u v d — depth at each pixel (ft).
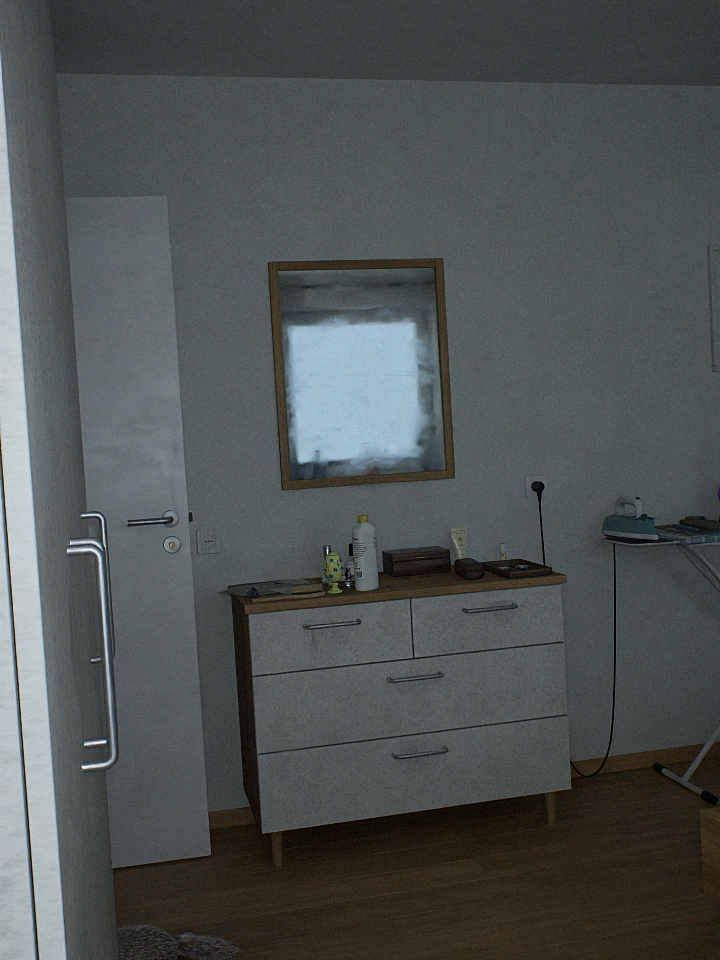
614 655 12.177
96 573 3.783
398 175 11.649
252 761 10.432
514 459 12.068
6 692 2.310
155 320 10.319
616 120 12.226
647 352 12.409
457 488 11.922
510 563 11.547
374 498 11.703
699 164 12.487
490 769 10.598
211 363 11.243
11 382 2.296
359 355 11.572
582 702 12.359
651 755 12.543
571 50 11.002
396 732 10.358
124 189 10.980
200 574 11.287
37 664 2.328
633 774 12.335
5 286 2.287
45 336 3.312
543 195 12.048
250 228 11.293
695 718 12.707
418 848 10.538
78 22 9.526
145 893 9.861
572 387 12.205
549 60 11.269
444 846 10.550
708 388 12.608
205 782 10.568
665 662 12.591
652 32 10.619
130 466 10.319
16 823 2.323
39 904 2.345
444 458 11.834
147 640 10.408
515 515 12.093
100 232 10.189
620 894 9.267
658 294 12.418
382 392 11.645
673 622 12.599
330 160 11.469
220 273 11.235
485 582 10.482
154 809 10.478
